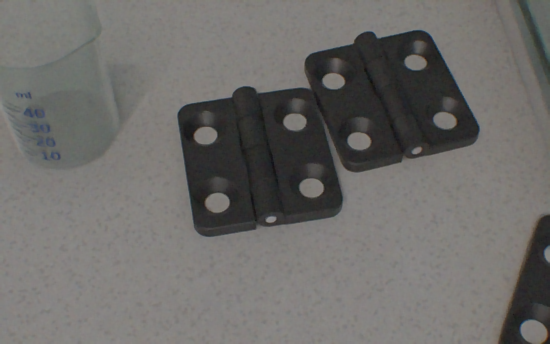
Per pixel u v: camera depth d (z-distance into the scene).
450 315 0.290
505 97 0.343
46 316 0.293
